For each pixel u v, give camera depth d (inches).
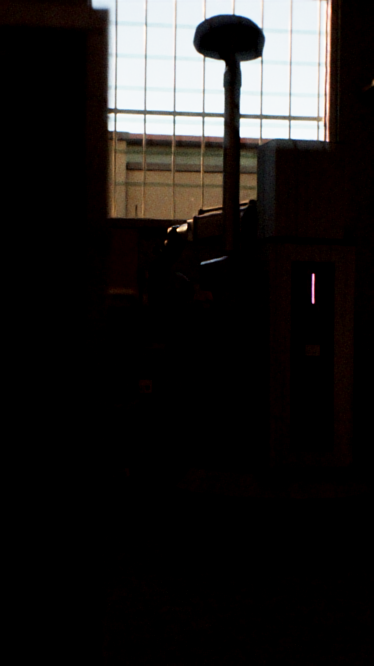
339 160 133.85
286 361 130.43
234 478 132.12
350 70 179.06
